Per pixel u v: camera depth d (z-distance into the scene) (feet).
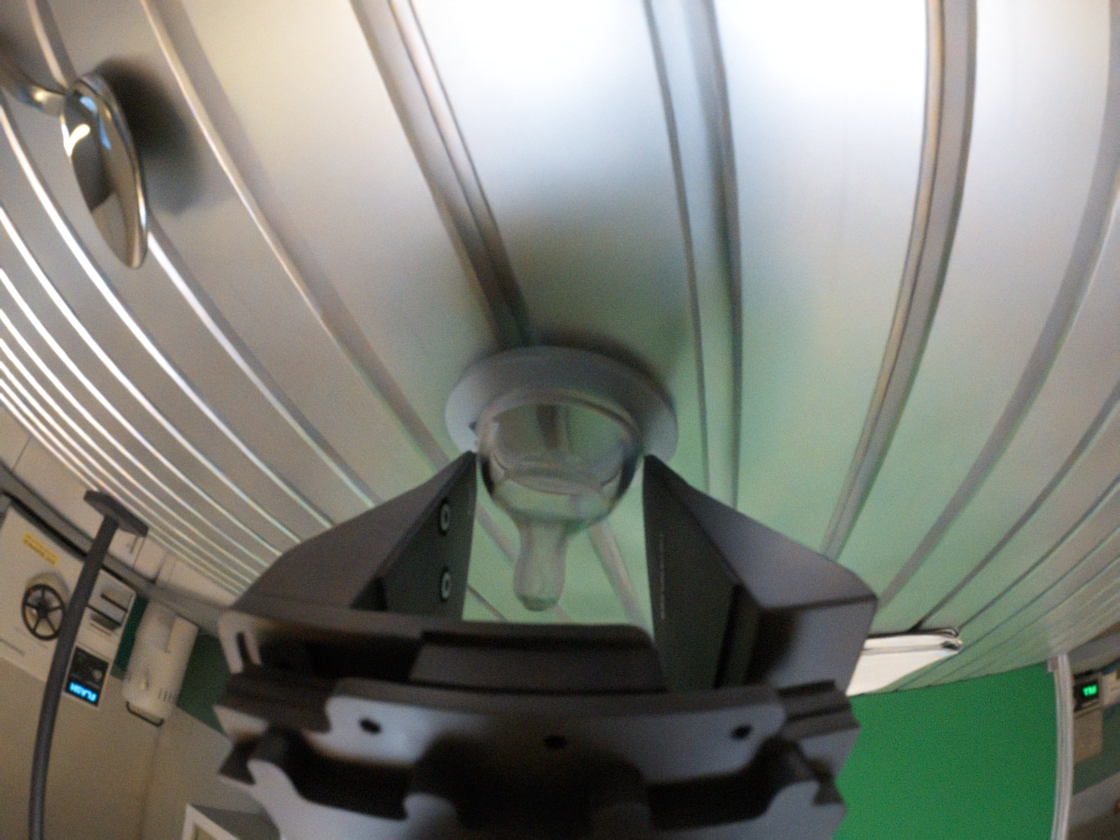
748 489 0.520
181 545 1.264
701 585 0.284
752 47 0.203
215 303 0.404
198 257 0.359
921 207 0.284
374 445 0.557
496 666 0.180
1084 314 0.260
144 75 0.217
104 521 1.091
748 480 0.507
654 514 0.403
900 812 1.238
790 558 0.256
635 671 0.179
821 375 0.378
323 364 0.455
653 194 0.285
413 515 0.305
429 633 0.192
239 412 0.551
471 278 0.358
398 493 0.643
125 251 0.289
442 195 0.309
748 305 0.338
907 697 1.526
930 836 1.116
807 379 0.384
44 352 0.526
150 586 3.481
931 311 0.310
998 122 0.187
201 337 0.446
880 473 0.467
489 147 0.273
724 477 0.579
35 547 2.378
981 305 0.290
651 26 0.206
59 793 2.503
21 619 2.076
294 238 0.365
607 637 0.193
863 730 1.509
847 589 0.220
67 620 0.883
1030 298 0.270
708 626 0.267
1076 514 0.477
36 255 0.358
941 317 0.308
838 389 0.386
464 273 0.352
